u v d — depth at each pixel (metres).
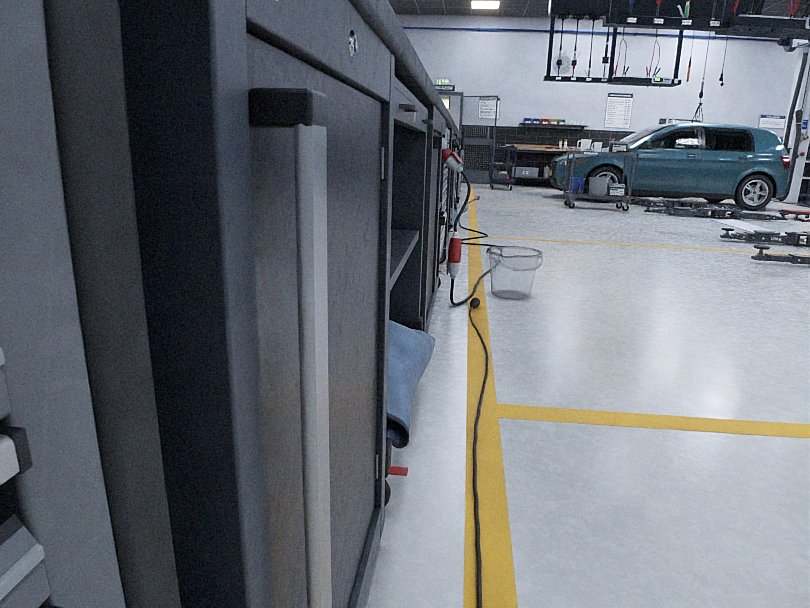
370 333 0.894
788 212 8.231
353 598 0.858
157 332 0.318
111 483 0.233
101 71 0.205
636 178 9.385
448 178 3.954
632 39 12.522
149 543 0.260
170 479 0.345
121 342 0.230
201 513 0.350
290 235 0.451
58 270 0.196
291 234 0.453
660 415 1.777
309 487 0.420
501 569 1.098
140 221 0.300
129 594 0.250
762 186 9.294
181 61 0.274
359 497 0.880
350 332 0.727
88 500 0.219
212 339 0.315
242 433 0.340
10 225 0.173
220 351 0.317
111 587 0.237
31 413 0.186
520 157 13.508
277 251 0.422
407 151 1.847
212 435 0.333
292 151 0.442
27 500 0.186
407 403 1.310
